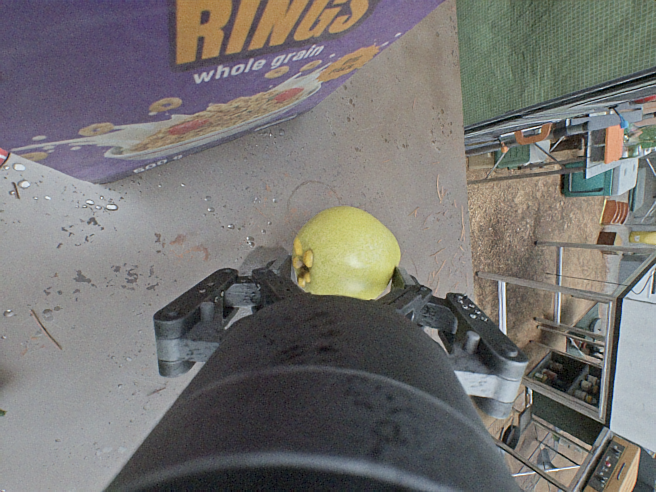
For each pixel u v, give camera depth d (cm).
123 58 6.9
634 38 30.7
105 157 13.8
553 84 37.9
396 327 5.8
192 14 6.4
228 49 8.6
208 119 14.8
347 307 6.1
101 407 21.4
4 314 18.0
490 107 45.6
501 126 50.9
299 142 27.2
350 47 13.3
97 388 21.1
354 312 5.9
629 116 98.8
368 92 30.7
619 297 147.1
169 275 22.7
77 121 9.0
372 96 31.1
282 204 27.1
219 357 5.3
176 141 16.4
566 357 262.4
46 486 20.3
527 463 176.8
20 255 18.1
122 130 11.3
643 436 154.0
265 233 26.6
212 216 23.9
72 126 9.2
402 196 35.5
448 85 37.4
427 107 35.8
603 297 153.3
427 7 12.5
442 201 39.8
